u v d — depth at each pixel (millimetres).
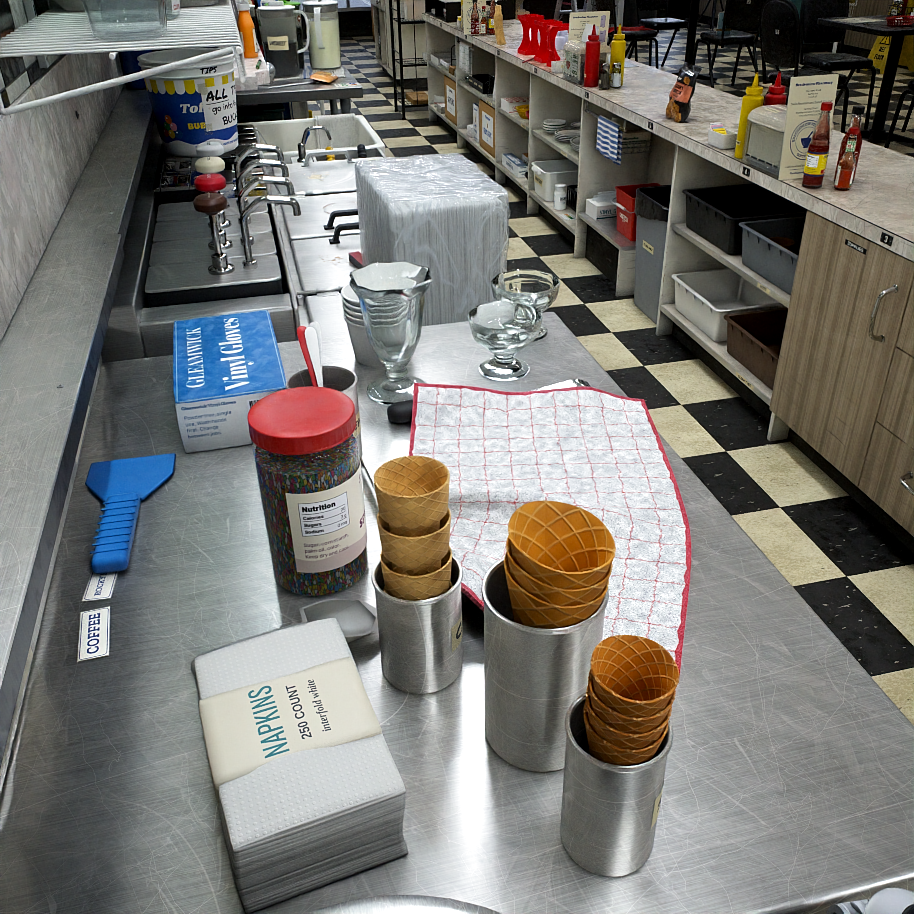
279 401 739
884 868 550
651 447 972
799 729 643
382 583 677
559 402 1036
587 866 547
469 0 5258
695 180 3099
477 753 630
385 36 8225
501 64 4948
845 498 2449
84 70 1564
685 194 3117
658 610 747
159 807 597
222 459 975
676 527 847
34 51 888
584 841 537
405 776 614
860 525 2342
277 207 2151
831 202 2243
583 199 4012
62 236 1128
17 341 852
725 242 2868
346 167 2405
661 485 908
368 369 1159
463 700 672
